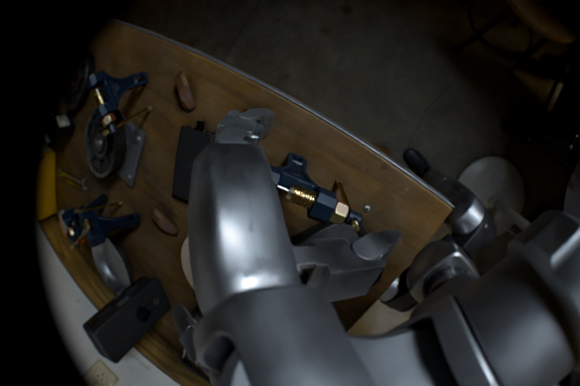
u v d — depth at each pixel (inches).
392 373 3.04
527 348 2.22
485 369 2.37
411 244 12.83
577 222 2.30
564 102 26.62
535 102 37.51
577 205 3.38
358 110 44.19
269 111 7.81
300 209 13.12
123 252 15.97
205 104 12.10
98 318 11.34
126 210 15.30
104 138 12.17
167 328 18.66
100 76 8.07
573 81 24.73
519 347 2.28
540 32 17.52
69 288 15.81
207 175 4.00
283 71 43.63
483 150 42.66
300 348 2.67
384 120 44.08
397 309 23.24
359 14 38.21
